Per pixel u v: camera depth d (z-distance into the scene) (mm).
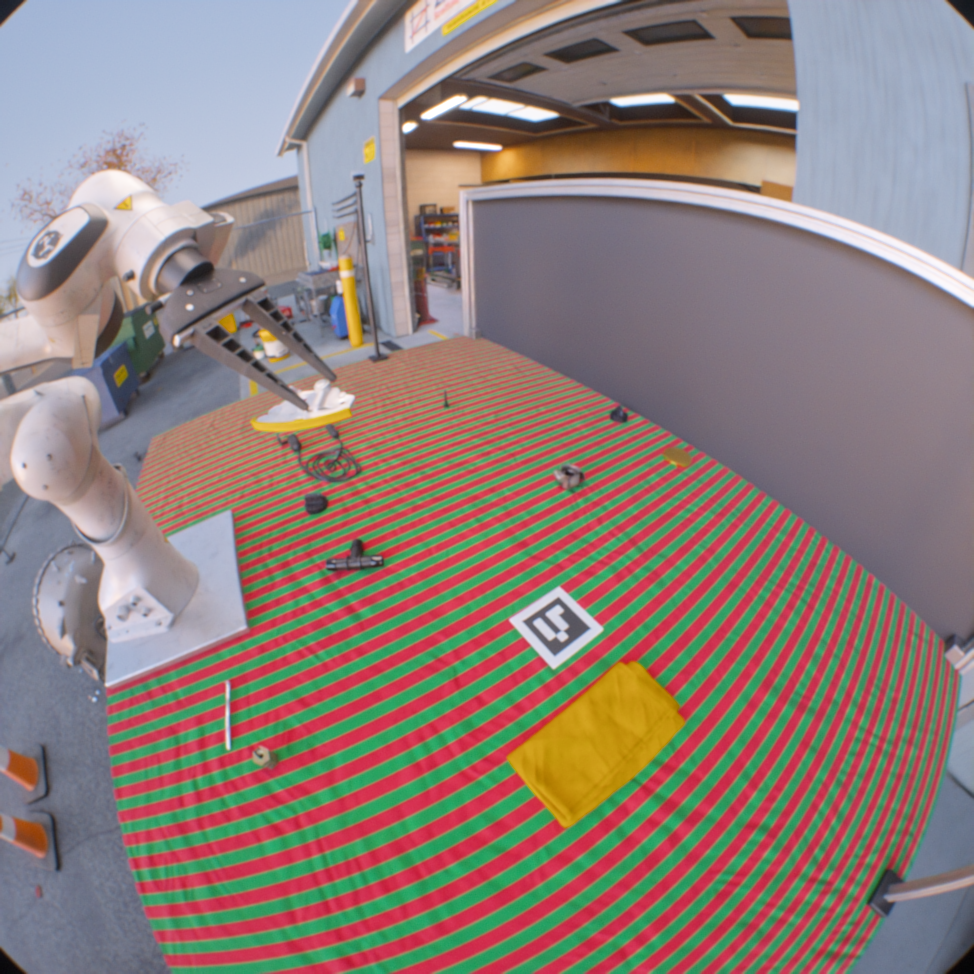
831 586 489
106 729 784
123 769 255
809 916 112
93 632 819
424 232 8054
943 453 311
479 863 258
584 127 4588
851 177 479
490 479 740
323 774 326
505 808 308
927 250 387
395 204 3098
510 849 271
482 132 5376
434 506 681
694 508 665
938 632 338
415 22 1360
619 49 1562
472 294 1348
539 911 211
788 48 697
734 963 104
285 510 673
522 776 335
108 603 378
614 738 357
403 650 464
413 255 4336
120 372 2992
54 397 240
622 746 348
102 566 924
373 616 503
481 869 253
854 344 417
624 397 964
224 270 272
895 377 365
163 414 2917
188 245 230
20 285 114
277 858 234
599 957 157
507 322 1265
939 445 316
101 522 330
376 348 1252
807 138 516
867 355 401
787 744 310
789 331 522
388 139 2610
